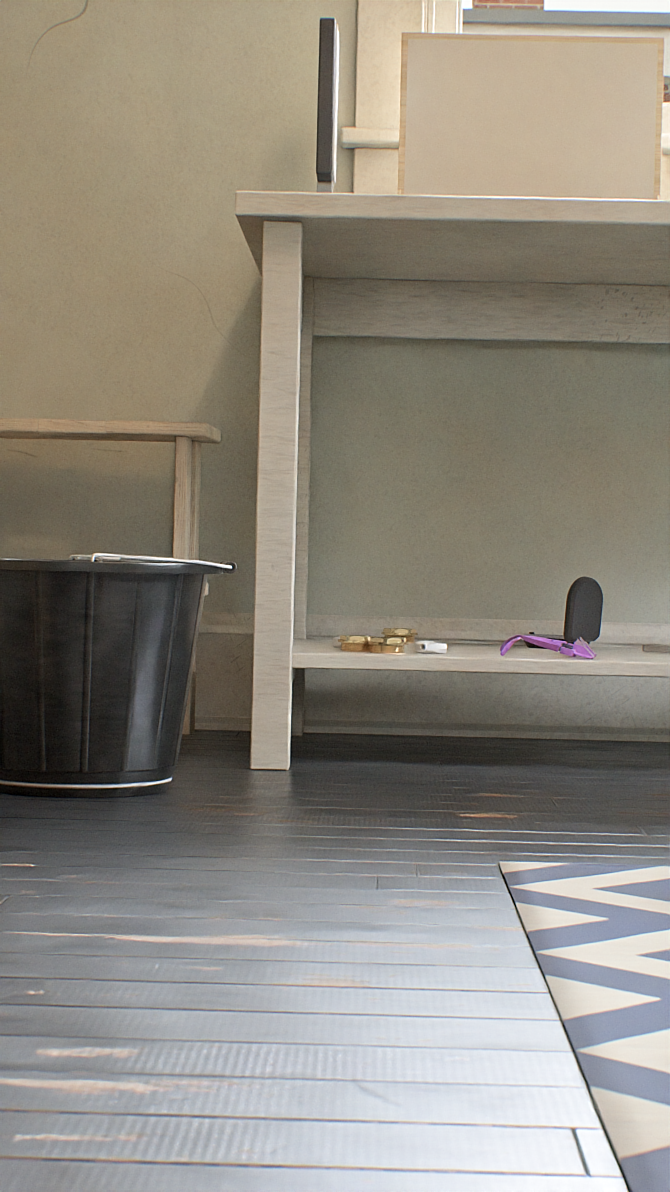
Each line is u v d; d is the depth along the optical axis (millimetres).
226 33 3408
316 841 2099
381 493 3415
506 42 3273
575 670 2825
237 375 3417
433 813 2353
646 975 1429
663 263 3070
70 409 3423
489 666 2827
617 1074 1150
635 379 3404
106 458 3423
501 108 3275
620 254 2991
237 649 3407
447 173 3278
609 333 3314
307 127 3408
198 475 3313
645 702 3396
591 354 3405
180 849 2016
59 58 3414
